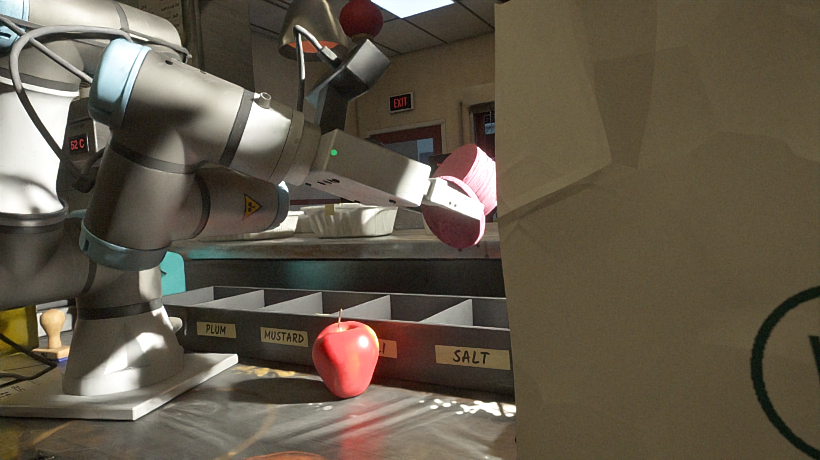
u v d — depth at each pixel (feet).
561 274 0.531
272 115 1.251
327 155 1.205
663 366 0.485
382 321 1.930
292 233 3.597
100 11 1.542
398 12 15.648
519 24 0.545
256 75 16.688
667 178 0.482
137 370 1.878
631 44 0.495
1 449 1.545
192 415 1.706
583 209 0.518
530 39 0.540
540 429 0.553
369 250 2.628
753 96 0.454
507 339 1.676
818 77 0.433
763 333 0.444
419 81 19.735
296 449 1.411
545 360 0.545
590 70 0.513
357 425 1.541
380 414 1.612
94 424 1.687
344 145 1.218
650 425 0.493
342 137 1.215
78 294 1.821
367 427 1.523
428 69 19.501
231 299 2.776
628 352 0.500
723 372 0.460
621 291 0.502
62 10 1.440
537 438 0.556
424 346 1.841
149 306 1.981
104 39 1.555
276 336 2.224
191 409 1.760
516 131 0.549
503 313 2.221
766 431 0.446
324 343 1.693
